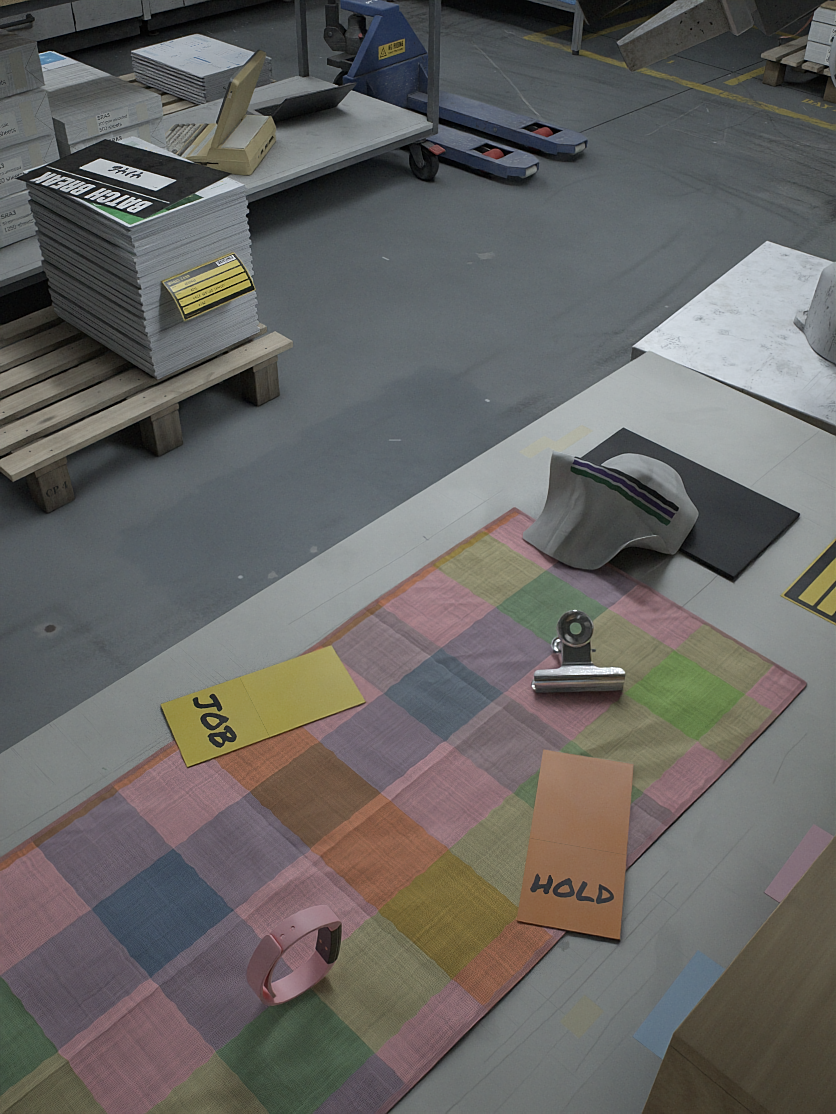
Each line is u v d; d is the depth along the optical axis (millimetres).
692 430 1171
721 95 4584
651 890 753
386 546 1023
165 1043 667
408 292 3224
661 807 803
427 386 2841
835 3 4376
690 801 808
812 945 518
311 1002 688
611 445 1141
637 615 955
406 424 2710
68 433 2428
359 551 1018
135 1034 671
